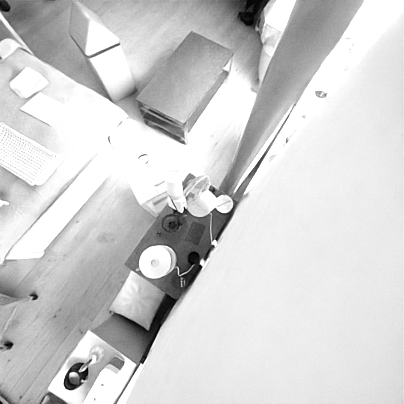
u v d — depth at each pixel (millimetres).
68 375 1091
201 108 2370
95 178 2044
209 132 2474
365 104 238
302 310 129
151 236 1275
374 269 97
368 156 163
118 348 1188
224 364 187
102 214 2117
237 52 2865
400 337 72
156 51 2772
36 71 1889
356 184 155
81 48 1882
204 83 2126
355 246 118
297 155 447
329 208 173
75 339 1801
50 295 1882
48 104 1775
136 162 1285
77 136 1746
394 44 271
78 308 1867
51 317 1835
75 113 1784
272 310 163
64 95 1830
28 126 1726
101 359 1130
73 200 1932
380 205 118
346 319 96
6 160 1597
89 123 1788
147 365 856
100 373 1008
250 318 192
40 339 1786
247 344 169
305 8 377
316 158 296
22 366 1727
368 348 80
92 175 1978
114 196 2179
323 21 384
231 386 155
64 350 1775
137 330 1486
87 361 1125
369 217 121
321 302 117
